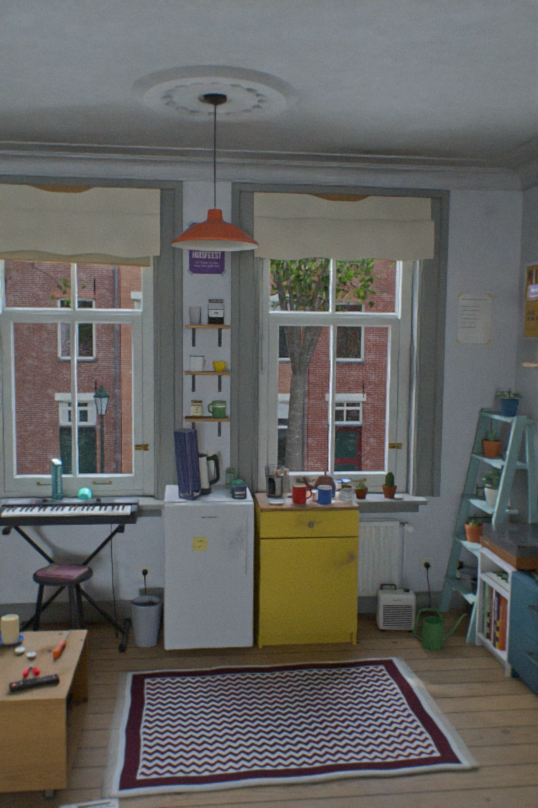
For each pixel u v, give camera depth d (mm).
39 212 4014
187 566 3866
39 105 3194
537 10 2226
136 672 3692
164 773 2847
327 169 4236
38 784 2648
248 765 2907
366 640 4144
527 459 4062
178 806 2662
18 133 3640
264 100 3048
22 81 2894
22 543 4306
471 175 4338
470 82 2855
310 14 2269
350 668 3766
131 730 3151
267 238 4165
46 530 4314
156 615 4020
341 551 4003
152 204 4141
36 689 2689
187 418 4190
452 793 2755
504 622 3826
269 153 3985
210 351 4321
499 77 2797
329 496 4024
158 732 3145
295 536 3967
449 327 4466
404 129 3503
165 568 3855
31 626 4296
